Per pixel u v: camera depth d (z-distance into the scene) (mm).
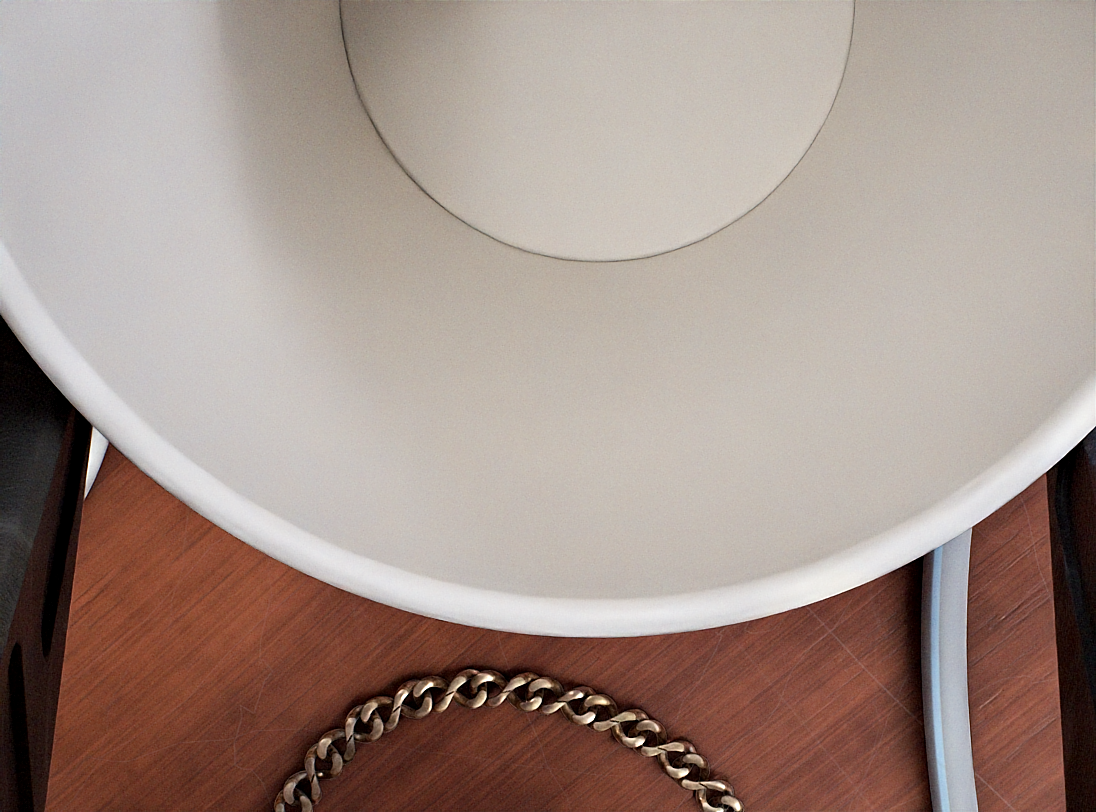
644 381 216
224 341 177
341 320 205
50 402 152
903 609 293
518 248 273
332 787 296
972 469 157
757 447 187
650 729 293
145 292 170
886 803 298
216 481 153
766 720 296
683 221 272
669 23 267
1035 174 188
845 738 296
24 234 154
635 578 160
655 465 188
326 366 191
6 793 137
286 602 290
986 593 293
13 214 153
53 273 155
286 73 237
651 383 215
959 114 216
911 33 240
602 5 266
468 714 294
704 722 295
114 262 167
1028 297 174
